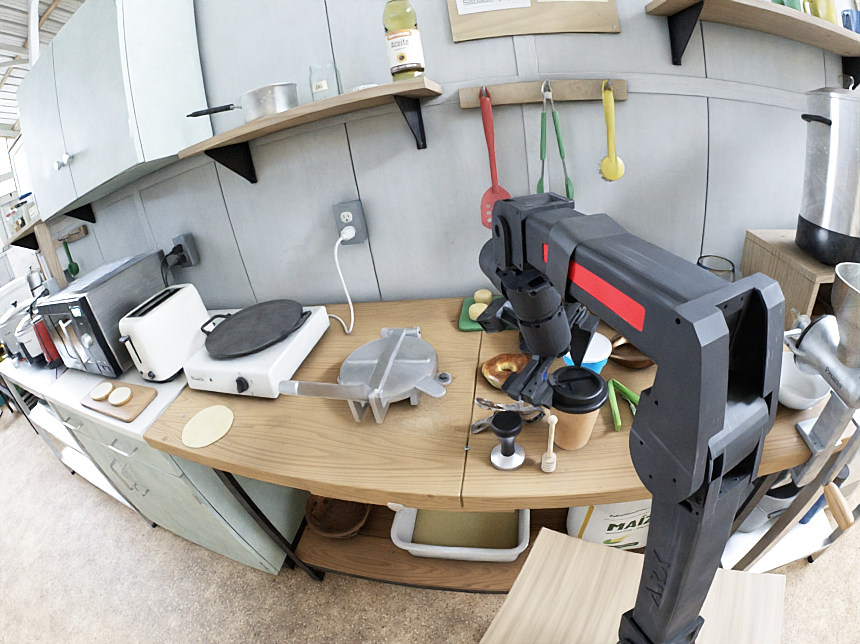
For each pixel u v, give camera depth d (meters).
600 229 0.251
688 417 0.141
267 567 0.947
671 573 0.173
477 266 0.989
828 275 0.480
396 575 0.900
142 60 0.596
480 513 1.054
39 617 0.508
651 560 0.197
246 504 0.799
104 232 1.172
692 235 0.839
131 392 0.738
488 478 0.485
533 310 0.380
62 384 0.828
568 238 0.252
